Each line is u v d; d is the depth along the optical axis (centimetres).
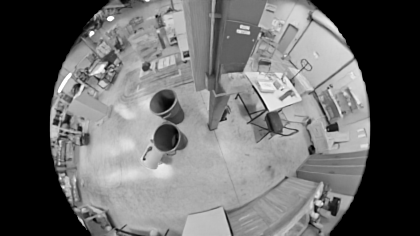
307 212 33.8
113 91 186.8
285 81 110.4
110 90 189.4
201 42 27.7
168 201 112.6
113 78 194.2
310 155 137.5
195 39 25.6
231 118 165.9
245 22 13.7
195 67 41.3
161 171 130.0
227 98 62.7
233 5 8.5
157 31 174.3
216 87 47.4
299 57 230.6
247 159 143.0
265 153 146.8
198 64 39.9
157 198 112.1
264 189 124.2
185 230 65.8
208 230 63.4
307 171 101.0
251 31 16.6
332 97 127.5
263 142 153.5
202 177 131.6
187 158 140.4
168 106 148.6
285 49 289.8
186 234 58.1
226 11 10.9
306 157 142.6
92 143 124.7
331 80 121.8
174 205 111.0
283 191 92.5
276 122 110.8
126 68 228.0
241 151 147.3
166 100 133.2
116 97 177.7
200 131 155.8
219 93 53.0
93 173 96.5
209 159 141.6
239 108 173.7
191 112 166.5
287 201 68.0
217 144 149.9
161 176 127.1
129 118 157.7
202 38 25.9
